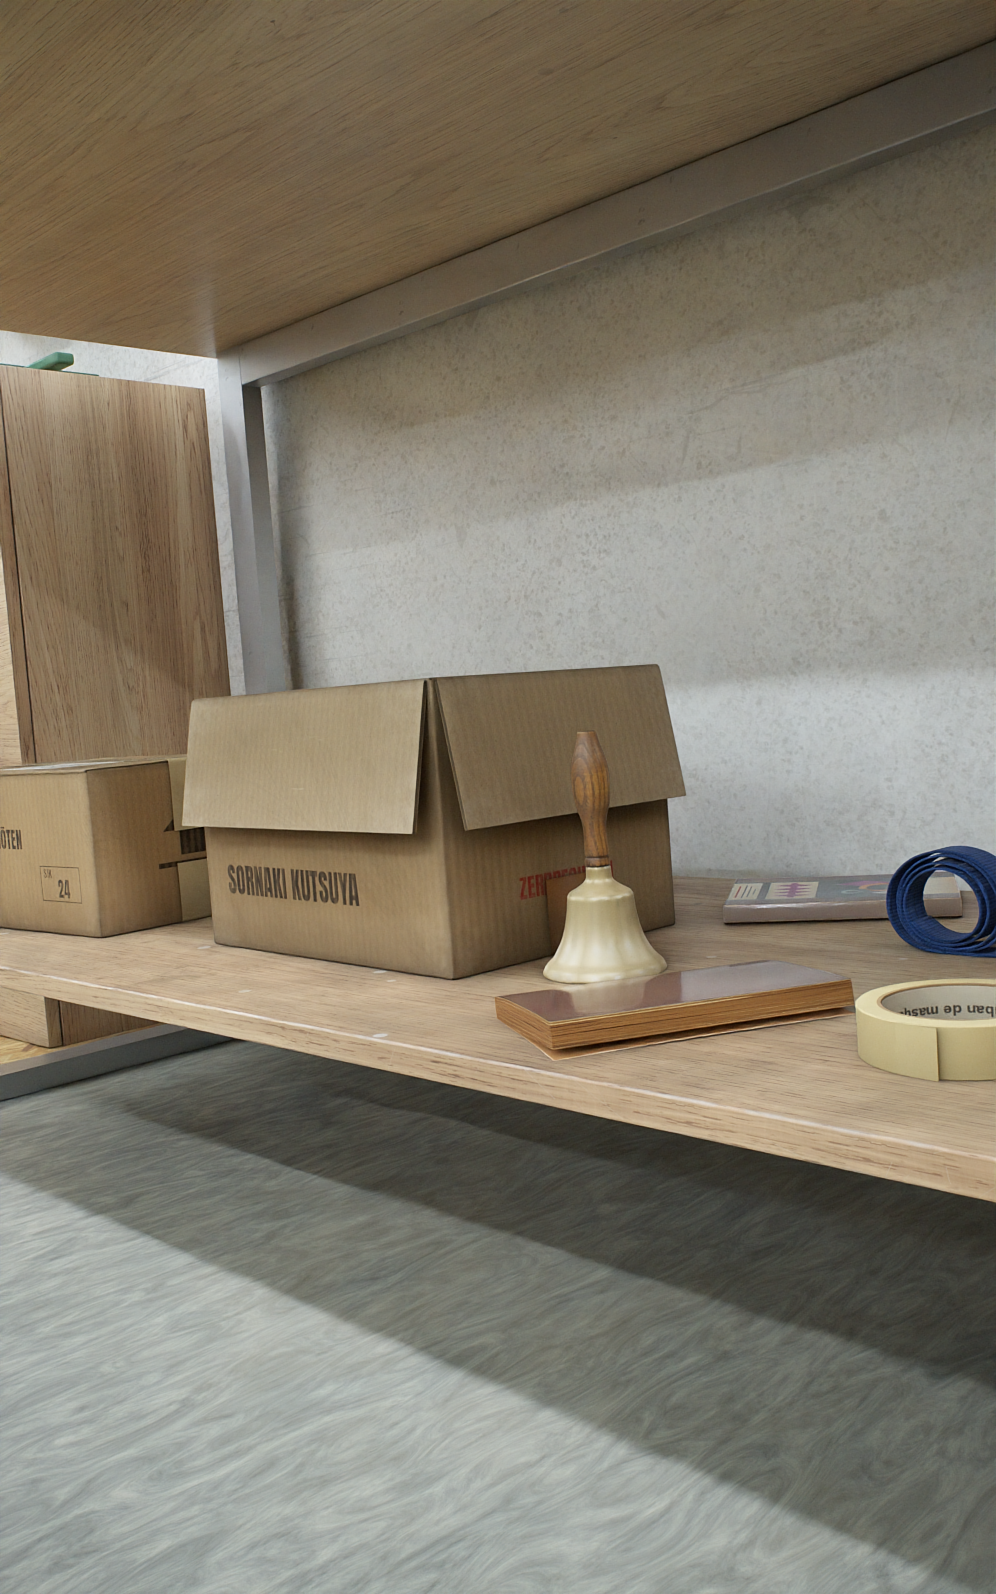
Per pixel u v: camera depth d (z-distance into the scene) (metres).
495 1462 0.761
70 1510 0.745
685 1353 0.868
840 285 1.261
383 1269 1.031
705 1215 1.089
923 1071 0.643
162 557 1.931
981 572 1.194
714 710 1.407
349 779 0.984
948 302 1.191
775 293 1.309
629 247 1.354
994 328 1.165
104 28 0.955
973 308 1.176
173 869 1.306
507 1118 1.376
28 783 1.303
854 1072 0.663
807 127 1.193
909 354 1.220
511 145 1.211
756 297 1.324
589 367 1.477
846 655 1.294
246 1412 0.835
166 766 1.301
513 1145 1.292
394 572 1.730
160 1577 0.681
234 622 1.984
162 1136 1.401
